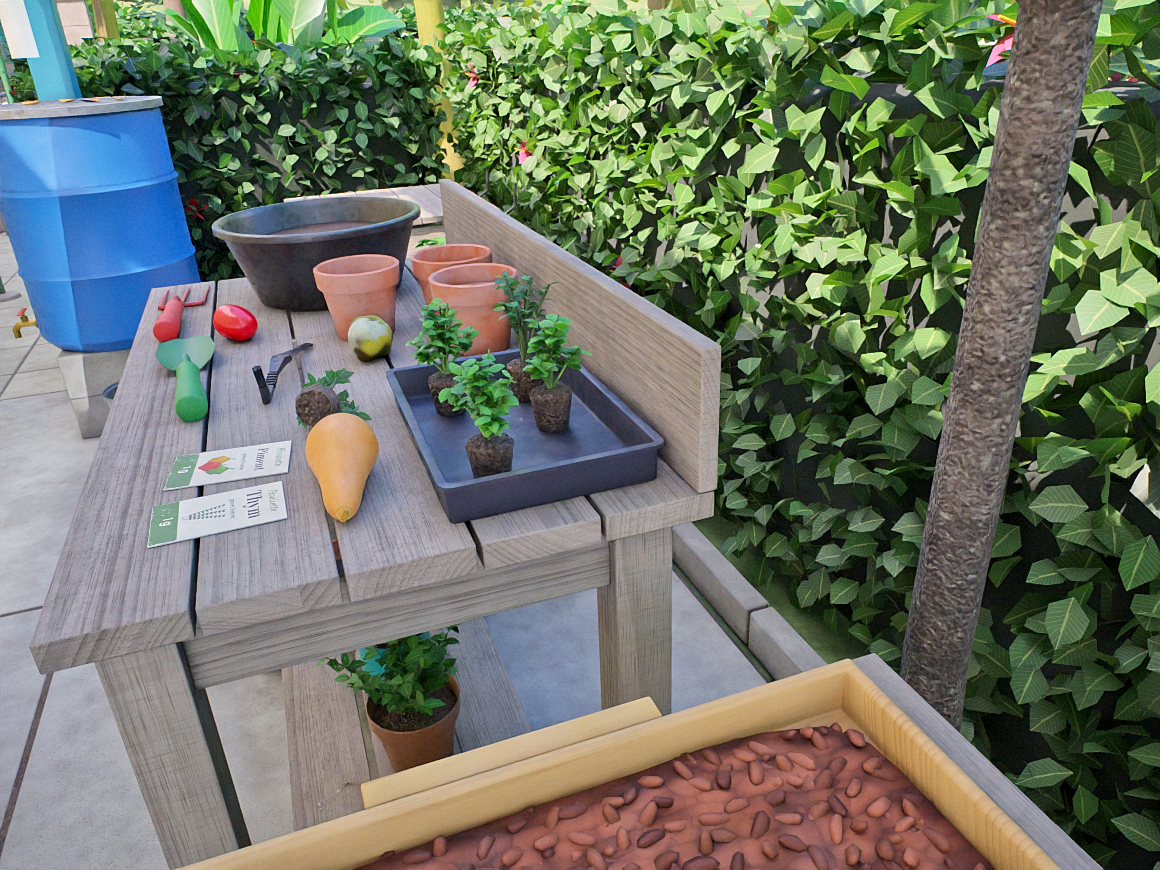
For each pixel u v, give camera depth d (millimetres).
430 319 912
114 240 2704
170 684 691
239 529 747
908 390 1433
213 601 651
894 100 1433
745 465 1914
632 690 878
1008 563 1266
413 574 698
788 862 494
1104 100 943
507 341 1140
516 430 903
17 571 2197
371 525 744
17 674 1831
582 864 502
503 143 3621
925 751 538
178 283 2906
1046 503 1108
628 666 862
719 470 2005
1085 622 1113
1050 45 590
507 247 1237
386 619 757
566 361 884
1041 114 610
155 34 10267
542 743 557
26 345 3914
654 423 835
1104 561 1178
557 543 736
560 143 2680
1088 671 1124
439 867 503
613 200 2596
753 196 1687
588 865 501
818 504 1809
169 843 750
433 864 505
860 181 1403
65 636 619
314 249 1269
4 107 2651
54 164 2563
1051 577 1188
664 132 1927
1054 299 1131
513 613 1954
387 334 1112
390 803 515
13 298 4661
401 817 512
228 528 745
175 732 709
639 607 837
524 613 1952
